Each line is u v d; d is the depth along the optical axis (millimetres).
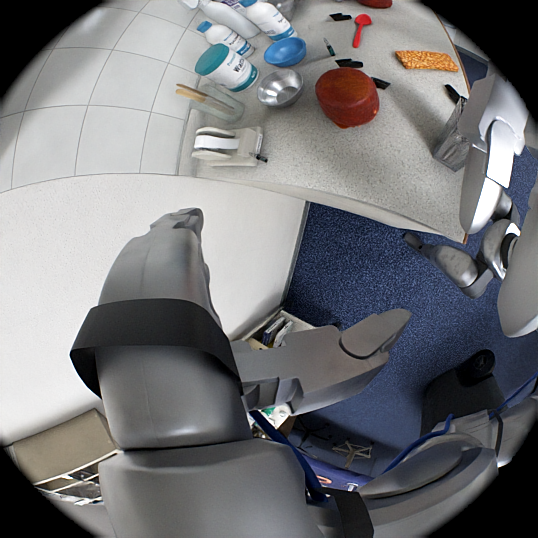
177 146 336
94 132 166
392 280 927
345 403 1305
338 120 181
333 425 1447
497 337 409
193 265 52
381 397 1079
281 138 260
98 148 192
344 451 1437
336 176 232
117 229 311
